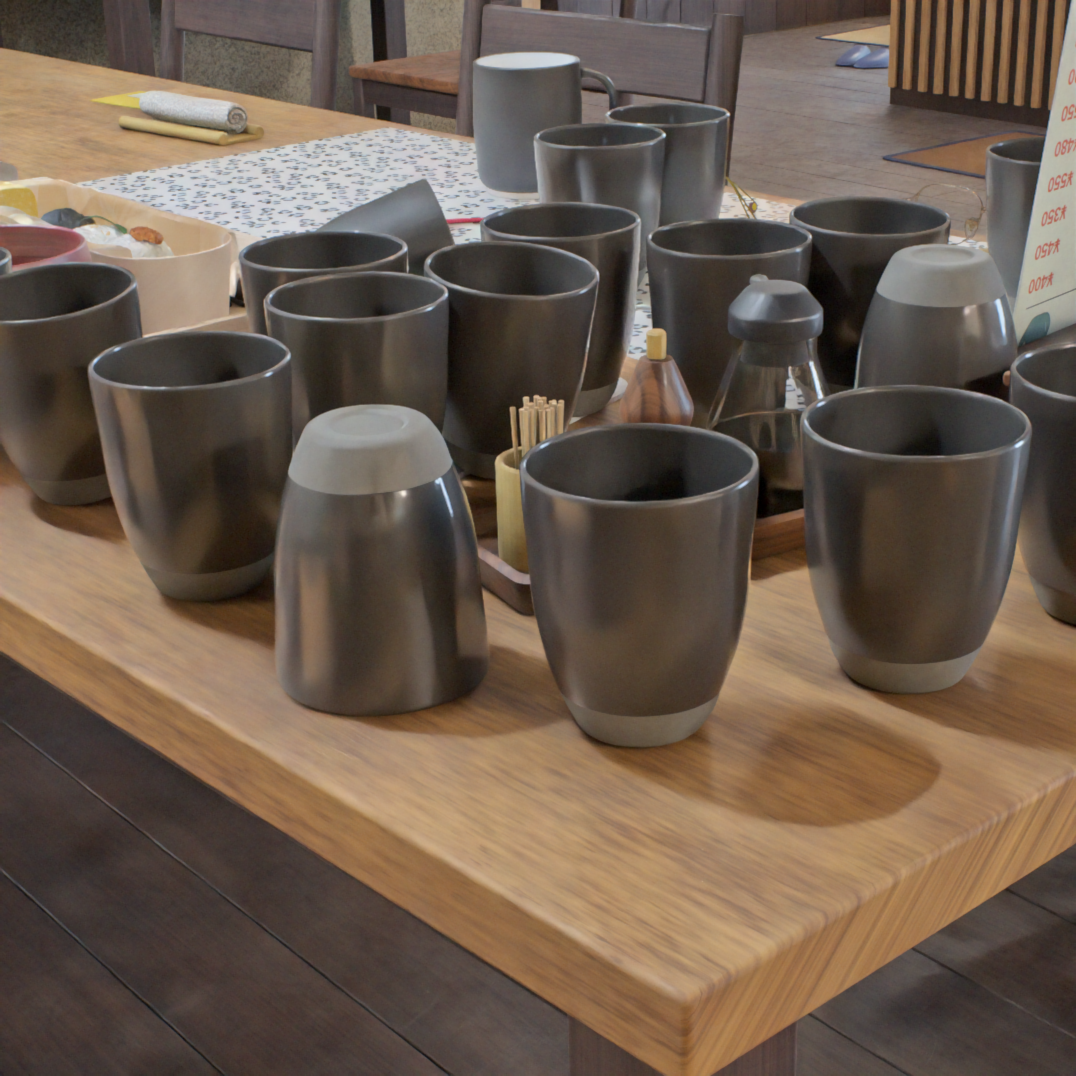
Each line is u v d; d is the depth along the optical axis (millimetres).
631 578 643
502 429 913
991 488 676
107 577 844
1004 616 783
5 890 1824
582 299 896
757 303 836
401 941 1729
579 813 648
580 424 1016
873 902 602
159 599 820
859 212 1038
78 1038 1611
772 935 579
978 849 636
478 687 736
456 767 679
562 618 662
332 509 695
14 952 1729
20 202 1320
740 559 660
